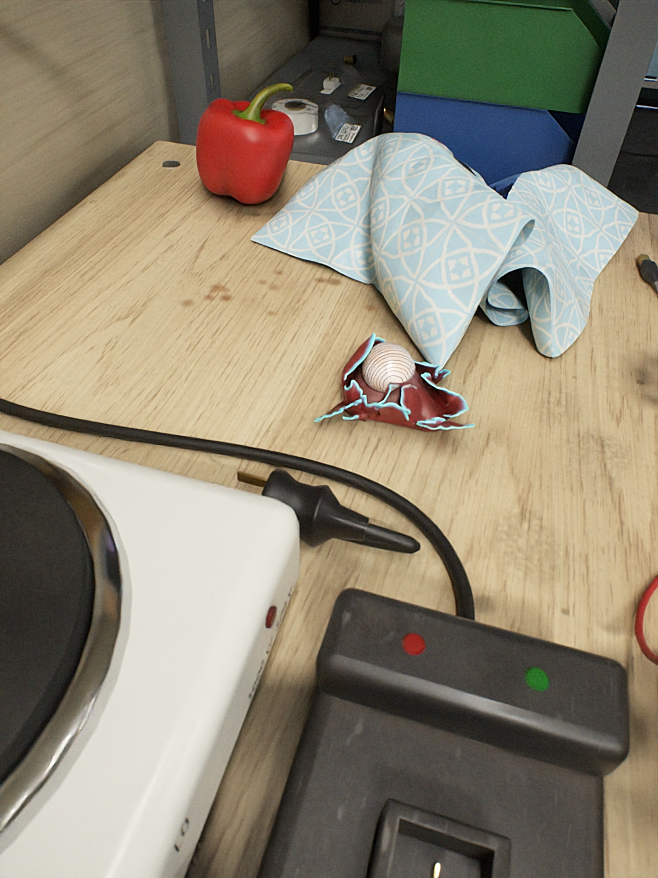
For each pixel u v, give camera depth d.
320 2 0.971
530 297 0.397
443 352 0.378
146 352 0.396
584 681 0.203
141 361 0.389
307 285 0.452
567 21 0.520
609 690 0.201
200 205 0.533
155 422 0.353
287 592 0.244
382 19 0.962
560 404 0.371
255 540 0.226
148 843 0.163
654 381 0.388
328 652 0.208
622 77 0.517
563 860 0.188
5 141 0.461
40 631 0.183
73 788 0.169
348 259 0.461
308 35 1.011
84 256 0.472
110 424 0.342
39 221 0.514
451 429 0.355
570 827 0.194
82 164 0.550
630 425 0.360
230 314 0.426
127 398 0.366
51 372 0.380
